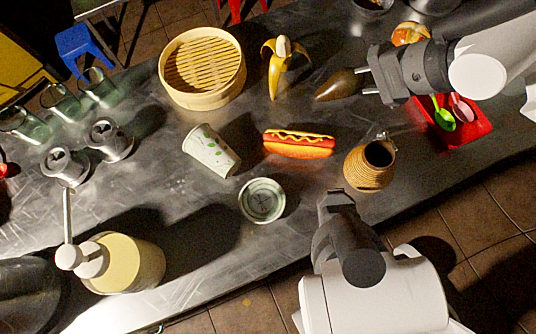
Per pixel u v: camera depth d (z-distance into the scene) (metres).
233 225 0.590
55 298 0.523
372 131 0.636
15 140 0.719
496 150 0.594
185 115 0.695
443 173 0.588
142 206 0.622
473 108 0.617
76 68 1.763
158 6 2.082
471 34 0.372
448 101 0.643
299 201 0.595
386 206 0.576
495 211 1.359
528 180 1.399
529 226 1.325
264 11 1.941
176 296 0.551
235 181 0.623
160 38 1.957
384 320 0.229
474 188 1.409
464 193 1.405
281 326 1.277
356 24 0.748
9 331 0.469
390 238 1.367
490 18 0.332
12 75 1.618
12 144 0.716
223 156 0.582
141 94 0.729
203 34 0.726
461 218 1.364
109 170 0.661
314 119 0.659
